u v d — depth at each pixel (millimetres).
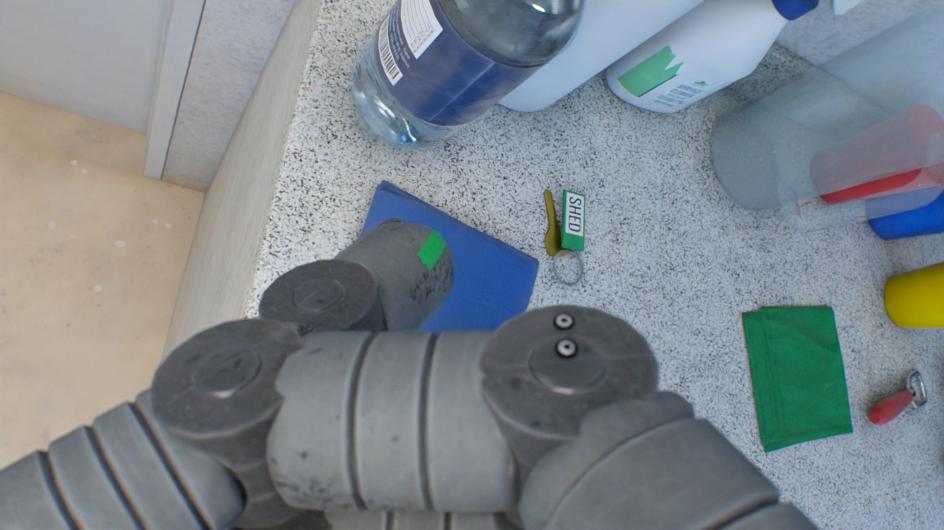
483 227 529
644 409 95
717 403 610
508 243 537
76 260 1172
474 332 115
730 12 523
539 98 546
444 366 105
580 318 111
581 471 91
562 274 556
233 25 750
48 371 1116
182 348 113
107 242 1202
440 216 503
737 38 527
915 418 755
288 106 510
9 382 1086
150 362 1195
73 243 1175
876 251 786
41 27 945
